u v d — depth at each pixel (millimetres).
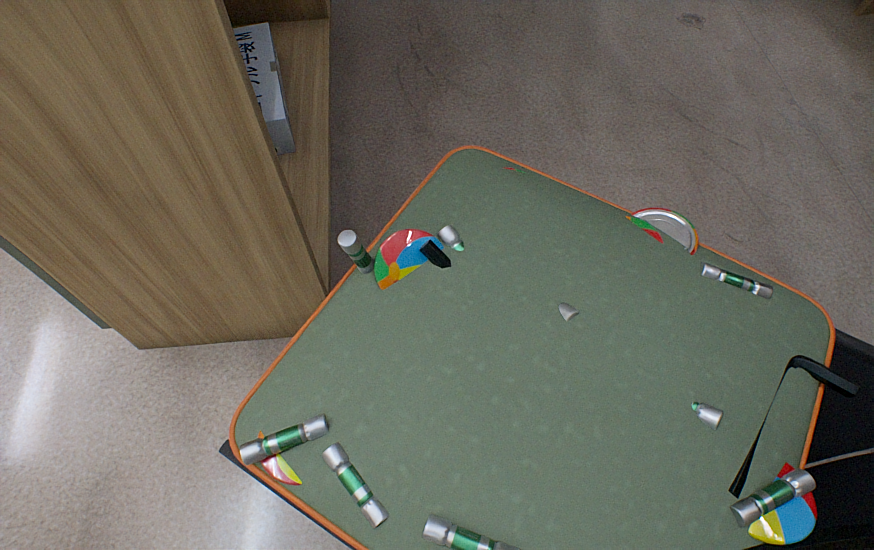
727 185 862
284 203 475
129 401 675
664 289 369
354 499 309
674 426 318
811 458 541
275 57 813
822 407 468
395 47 1032
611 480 303
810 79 999
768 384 340
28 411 667
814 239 809
